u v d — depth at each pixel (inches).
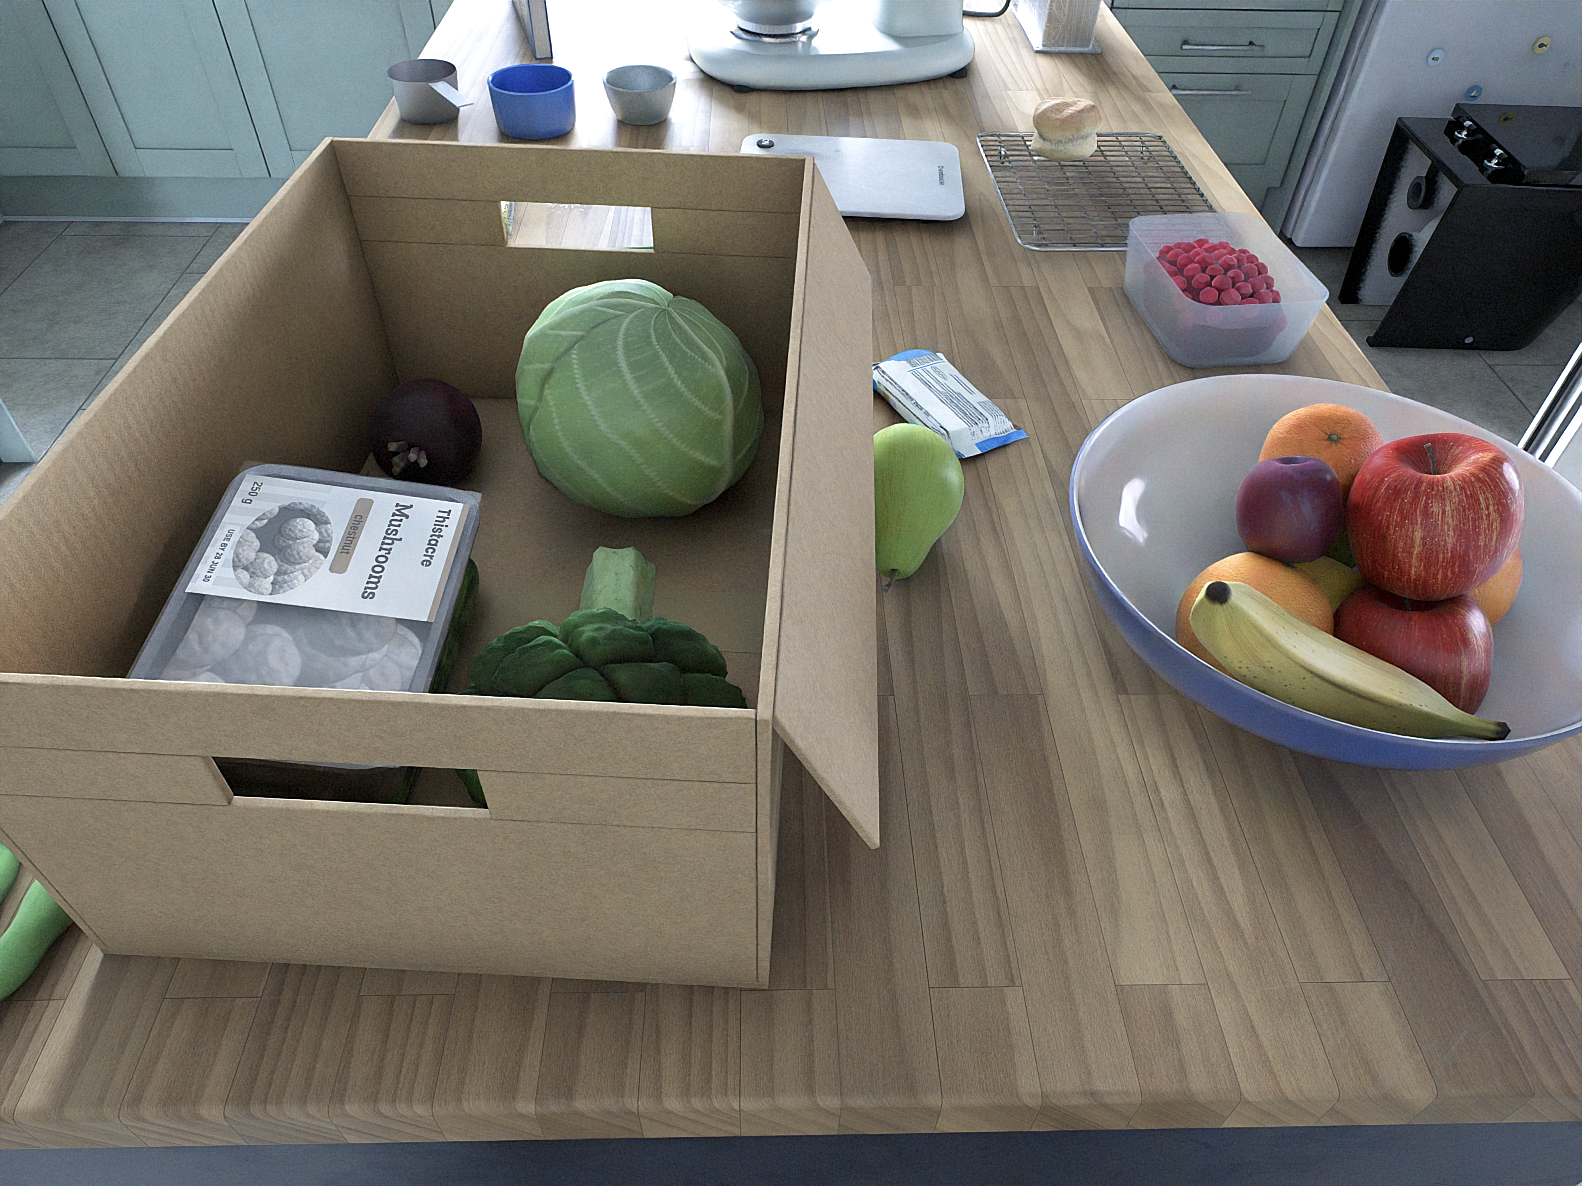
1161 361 33.42
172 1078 17.53
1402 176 101.26
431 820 15.48
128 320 101.14
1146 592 24.29
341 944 18.33
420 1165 21.27
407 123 45.38
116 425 18.41
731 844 15.56
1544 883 20.61
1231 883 20.47
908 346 33.74
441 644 19.09
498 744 14.11
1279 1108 18.00
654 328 24.06
